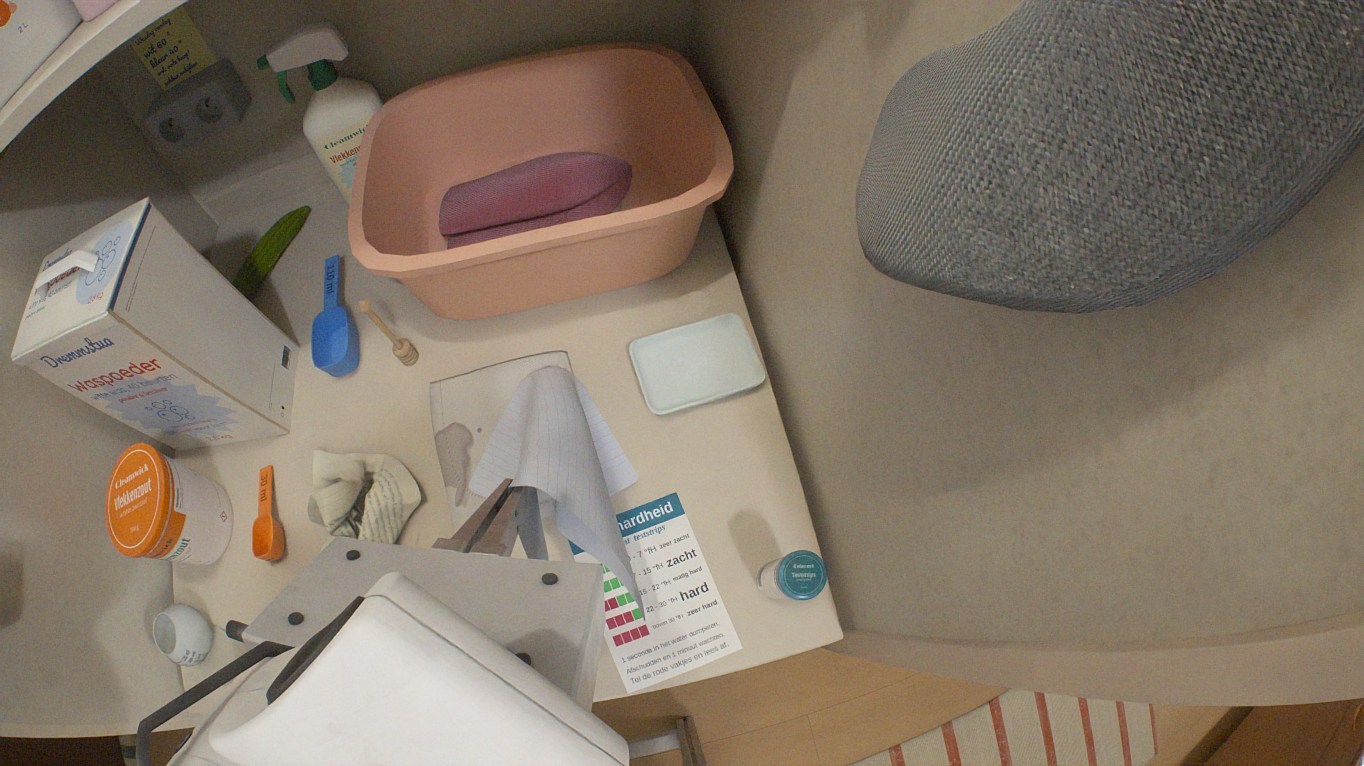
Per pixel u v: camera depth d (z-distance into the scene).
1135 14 0.069
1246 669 0.082
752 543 0.457
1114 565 0.152
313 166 0.560
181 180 0.480
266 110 0.466
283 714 0.066
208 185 0.513
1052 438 0.183
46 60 0.123
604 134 0.619
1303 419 0.075
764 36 0.369
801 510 0.471
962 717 1.138
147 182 0.409
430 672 0.074
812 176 0.357
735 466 0.484
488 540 0.227
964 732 1.121
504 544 0.220
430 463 0.463
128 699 0.256
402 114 0.485
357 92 0.437
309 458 0.453
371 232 0.423
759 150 0.447
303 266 0.539
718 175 0.443
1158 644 0.124
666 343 0.522
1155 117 0.076
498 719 0.077
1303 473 0.075
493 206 0.499
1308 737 0.573
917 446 0.293
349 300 0.525
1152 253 0.091
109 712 0.222
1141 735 1.080
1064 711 1.134
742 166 0.504
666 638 0.420
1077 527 0.172
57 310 0.208
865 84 0.258
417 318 0.521
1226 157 0.064
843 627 0.463
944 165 0.143
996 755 1.090
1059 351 0.172
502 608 0.171
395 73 0.505
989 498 0.231
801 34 0.311
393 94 0.531
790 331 0.473
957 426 0.250
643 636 0.419
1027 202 0.118
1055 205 0.110
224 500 0.410
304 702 0.067
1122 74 0.079
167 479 0.322
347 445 0.462
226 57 0.375
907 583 0.327
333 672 0.069
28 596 0.173
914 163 0.159
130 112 0.348
